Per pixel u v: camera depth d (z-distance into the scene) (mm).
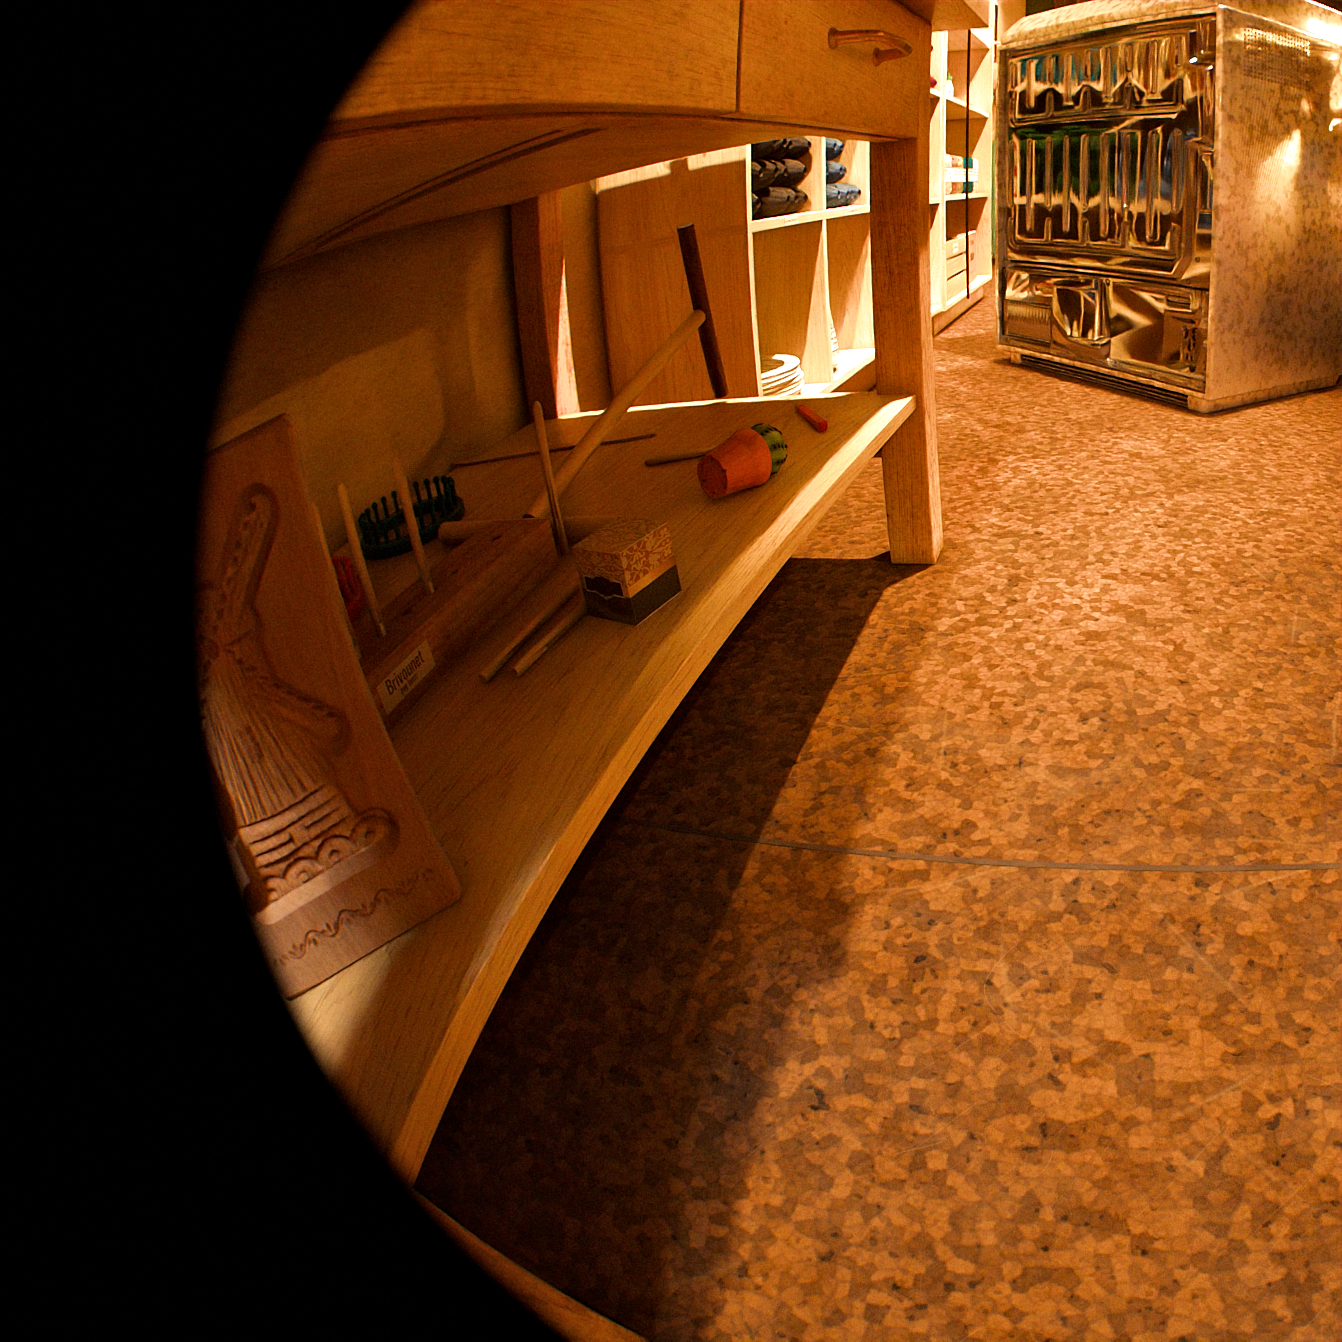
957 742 766
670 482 724
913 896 594
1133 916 586
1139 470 1430
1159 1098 447
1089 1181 392
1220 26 1344
